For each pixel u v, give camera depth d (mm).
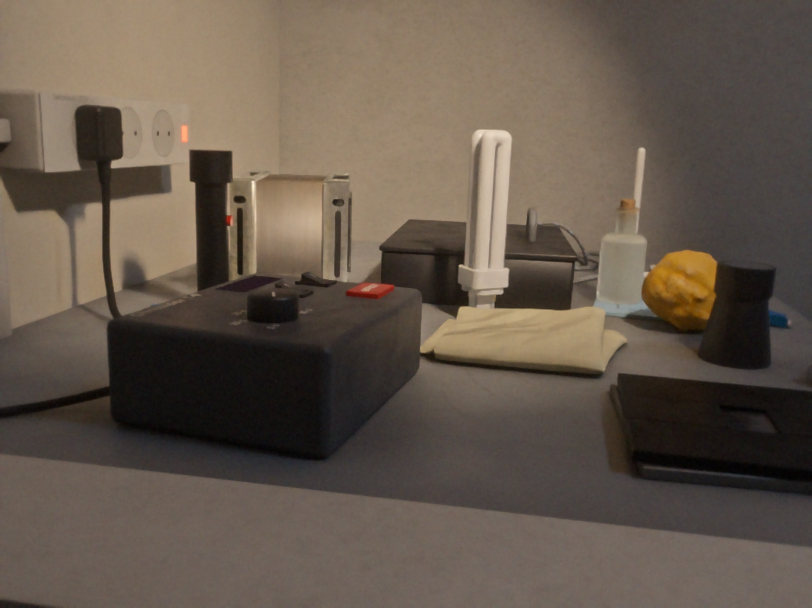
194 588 216
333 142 1091
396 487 331
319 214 654
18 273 566
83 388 439
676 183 1023
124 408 382
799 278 1021
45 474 282
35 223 581
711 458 345
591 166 1037
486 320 568
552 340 498
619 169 1031
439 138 1064
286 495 273
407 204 1091
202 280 615
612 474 352
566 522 261
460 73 1041
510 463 360
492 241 620
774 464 340
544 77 1023
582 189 1045
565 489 336
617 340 552
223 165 595
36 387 438
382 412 419
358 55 1059
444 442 382
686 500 329
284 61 1079
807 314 1029
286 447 358
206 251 609
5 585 214
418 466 353
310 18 1060
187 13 798
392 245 683
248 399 359
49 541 238
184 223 826
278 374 351
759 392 439
